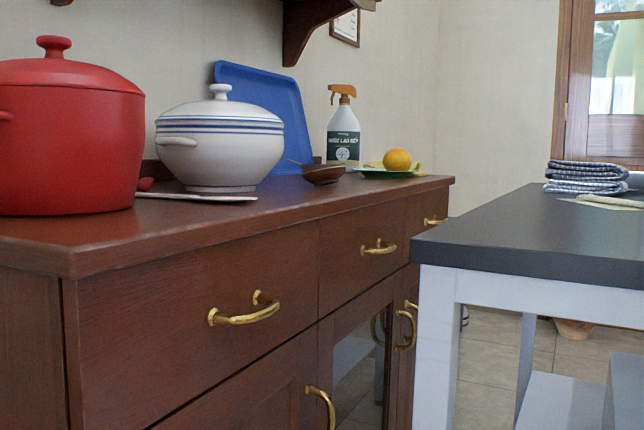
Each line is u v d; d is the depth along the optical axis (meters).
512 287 0.529
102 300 0.422
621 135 2.618
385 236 1.043
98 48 0.917
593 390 1.523
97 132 0.530
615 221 0.732
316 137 1.703
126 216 0.543
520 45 2.792
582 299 0.499
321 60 1.694
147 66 1.025
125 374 0.450
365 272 0.958
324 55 1.711
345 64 1.863
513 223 0.692
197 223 0.507
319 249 0.781
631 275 0.468
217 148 0.782
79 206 0.538
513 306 0.531
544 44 2.737
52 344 0.417
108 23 0.932
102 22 0.920
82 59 0.889
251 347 0.630
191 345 0.528
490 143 2.918
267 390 0.672
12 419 0.457
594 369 2.224
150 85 1.037
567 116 2.724
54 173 0.515
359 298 0.941
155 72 1.046
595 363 2.288
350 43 1.858
